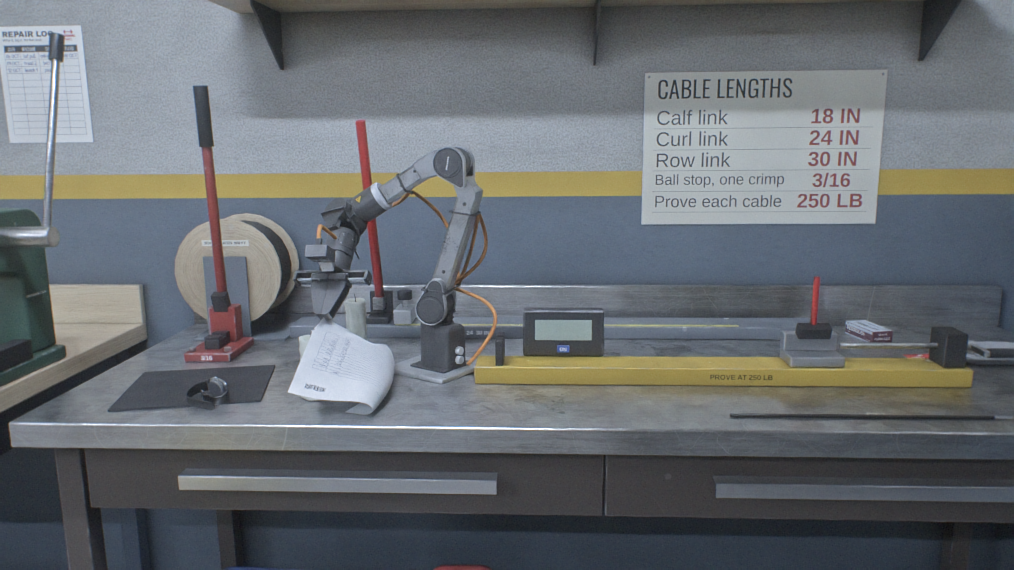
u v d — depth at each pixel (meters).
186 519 2.104
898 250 1.870
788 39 1.793
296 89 1.873
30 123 1.921
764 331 1.762
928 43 1.737
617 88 1.834
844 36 1.786
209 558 2.123
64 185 1.947
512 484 1.321
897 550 2.014
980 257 1.863
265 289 1.785
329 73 1.862
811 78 1.803
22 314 1.578
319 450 1.269
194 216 1.945
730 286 1.887
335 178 1.908
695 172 1.857
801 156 1.837
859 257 1.878
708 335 1.771
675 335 1.775
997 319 1.867
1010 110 1.797
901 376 1.421
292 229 1.938
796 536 2.021
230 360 1.629
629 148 1.858
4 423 1.539
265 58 1.863
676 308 1.903
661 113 1.836
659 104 1.832
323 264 1.451
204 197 1.934
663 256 1.902
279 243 1.862
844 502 1.296
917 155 1.827
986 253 1.860
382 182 1.904
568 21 1.811
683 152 1.850
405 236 1.926
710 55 1.809
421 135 1.878
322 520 2.083
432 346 1.525
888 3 1.767
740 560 2.042
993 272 1.868
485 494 1.327
